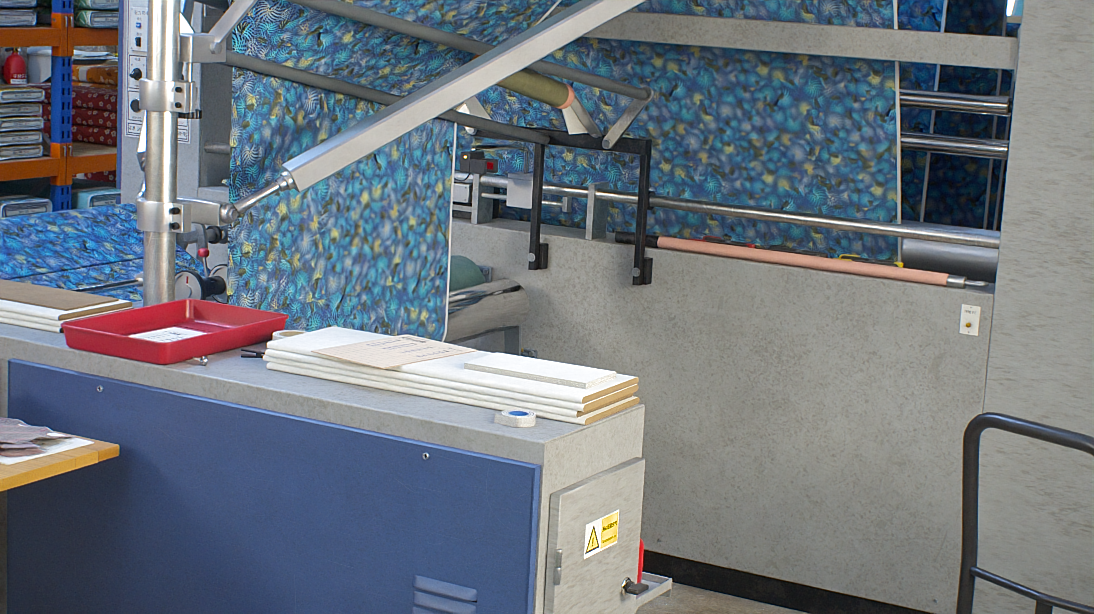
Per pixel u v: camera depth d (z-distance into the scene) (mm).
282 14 3395
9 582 3055
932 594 4106
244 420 2769
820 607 4264
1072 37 3805
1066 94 3826
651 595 2975
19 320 3091
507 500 2559
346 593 2717
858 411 4136
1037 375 3929
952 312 4002
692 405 4335
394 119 3335
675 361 4342
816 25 4091
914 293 4038
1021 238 3909
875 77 4223
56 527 2987
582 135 4305
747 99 4411
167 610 2892
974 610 4063
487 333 4315
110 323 3038
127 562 2921
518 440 2556
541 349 4516
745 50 4356
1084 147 3821
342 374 2818
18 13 6455
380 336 2970
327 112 3632
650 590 2973
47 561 3006
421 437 2634
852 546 4184
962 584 3013
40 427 2915
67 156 6670
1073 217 3850
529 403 2669
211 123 4987
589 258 4419
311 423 2708
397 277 3921
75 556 2974
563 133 4328
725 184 4534
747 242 4570
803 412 4201
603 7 3468
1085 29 3790
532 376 2718
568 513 2585
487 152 4851
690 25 4238
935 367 4036
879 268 4085
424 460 2619
